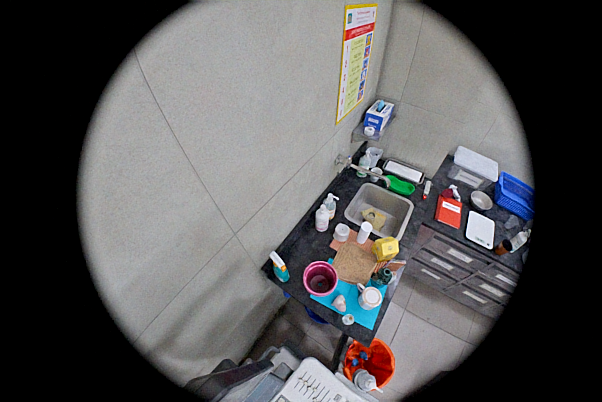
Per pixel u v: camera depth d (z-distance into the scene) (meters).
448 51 0.785
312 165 0.836
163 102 0.273
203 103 0.329
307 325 1.515
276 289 1.213
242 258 0.688
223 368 0.639
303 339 1.452
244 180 0.516
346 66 0.689
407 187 1.253
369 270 0.924
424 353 1.336
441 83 0.902
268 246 0.827
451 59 0.801
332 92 0.697
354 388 0.600
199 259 0.499
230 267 0.646
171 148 0.317
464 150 1.280
